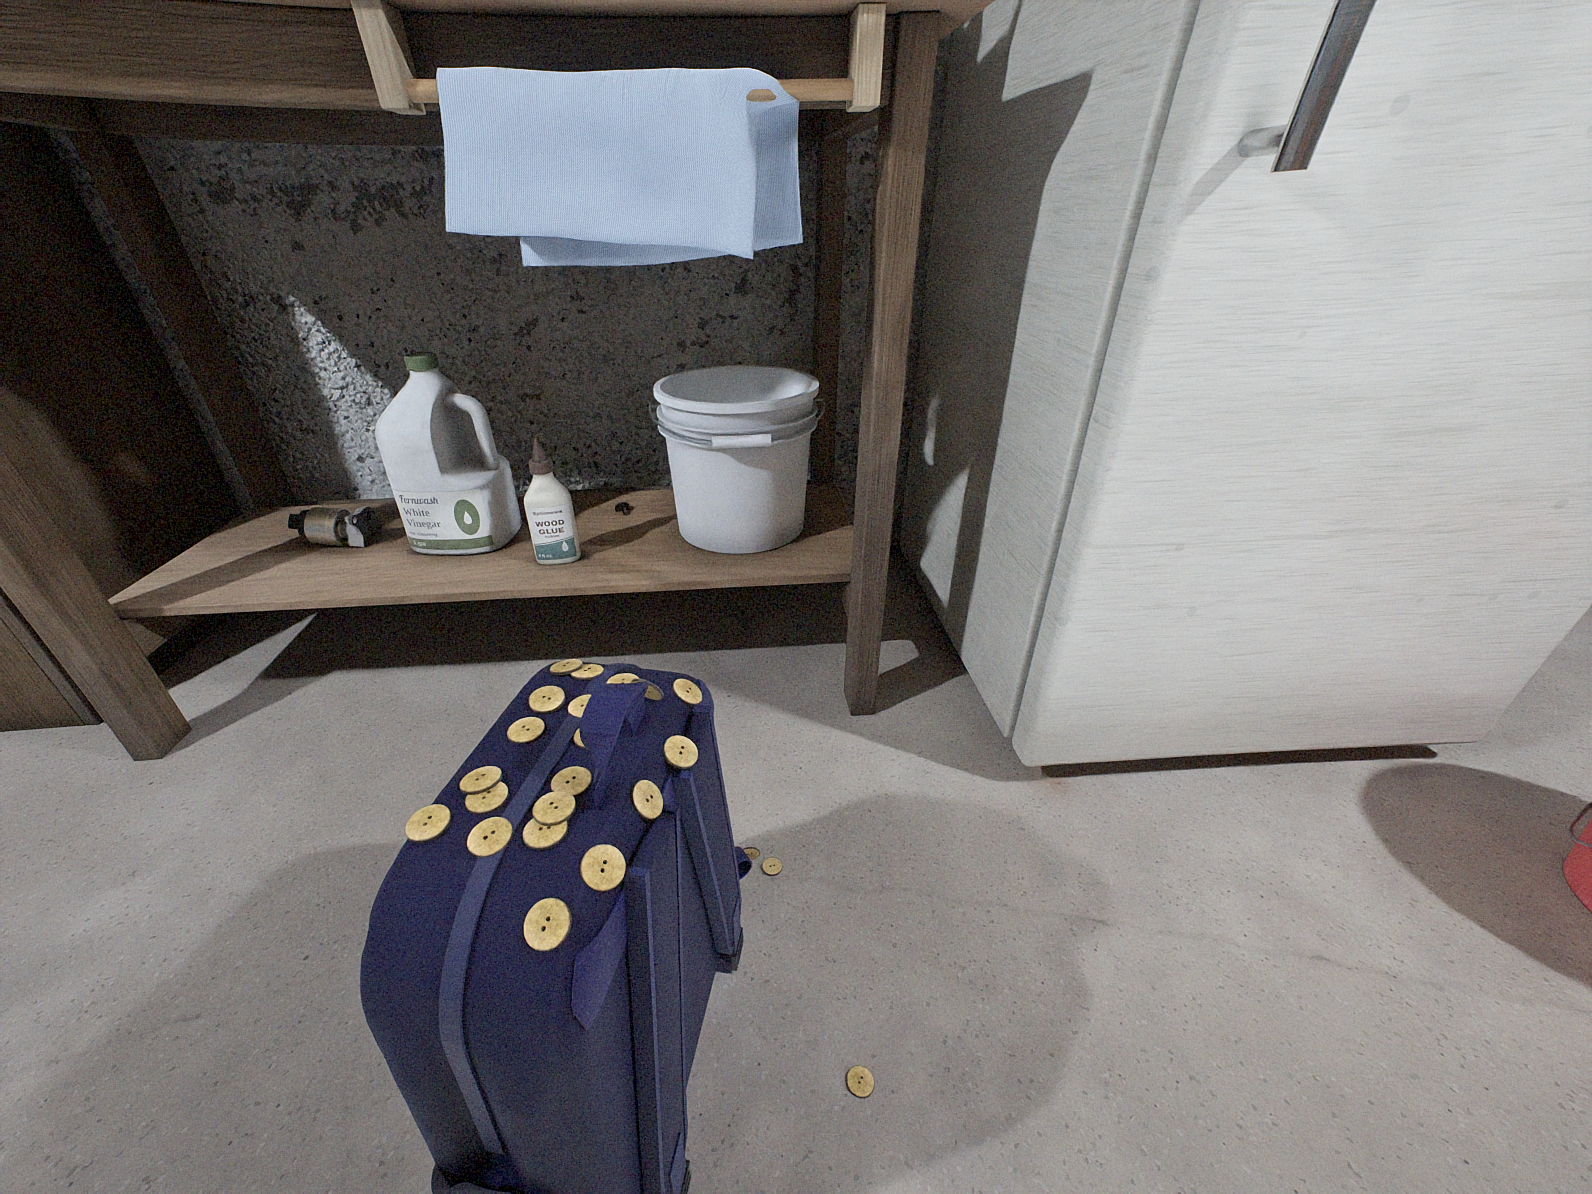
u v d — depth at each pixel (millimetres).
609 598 1347
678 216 604
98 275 1093
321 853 828
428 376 955
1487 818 851
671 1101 460
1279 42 492
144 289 1149
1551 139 540
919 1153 560
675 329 1233
